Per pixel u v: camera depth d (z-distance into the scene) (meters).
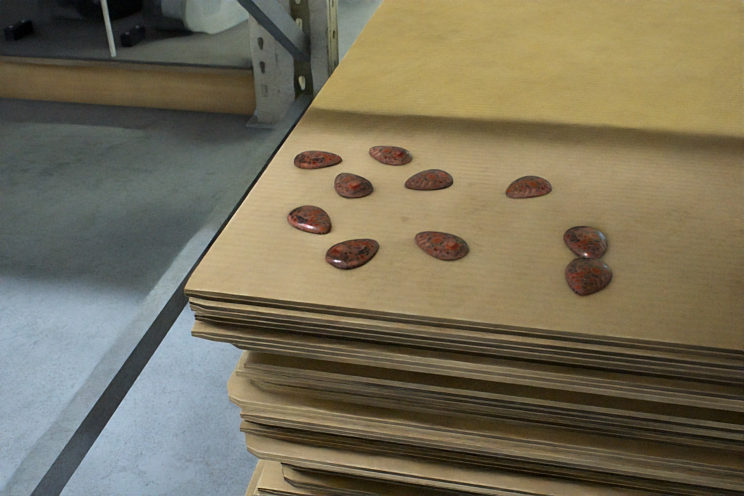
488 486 0.547
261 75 1.549
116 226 1.241
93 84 1.687
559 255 0.515
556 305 0.466
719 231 0.540
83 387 0.656
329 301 0.471
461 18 1.027
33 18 1.885
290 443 0.582
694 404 0.460
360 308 0.465
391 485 0.637
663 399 0.463
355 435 0.550
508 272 0.498
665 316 0.455
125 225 1.244
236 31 1.777
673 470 0.512
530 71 0.838
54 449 0.595
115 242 1.198
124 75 1.660
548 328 0.447
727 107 0.746
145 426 0.856
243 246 0.528
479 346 0.457
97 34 1.762
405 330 0.462
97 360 0.954
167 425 0.857
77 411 0.631
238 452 0.822
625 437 0.521
